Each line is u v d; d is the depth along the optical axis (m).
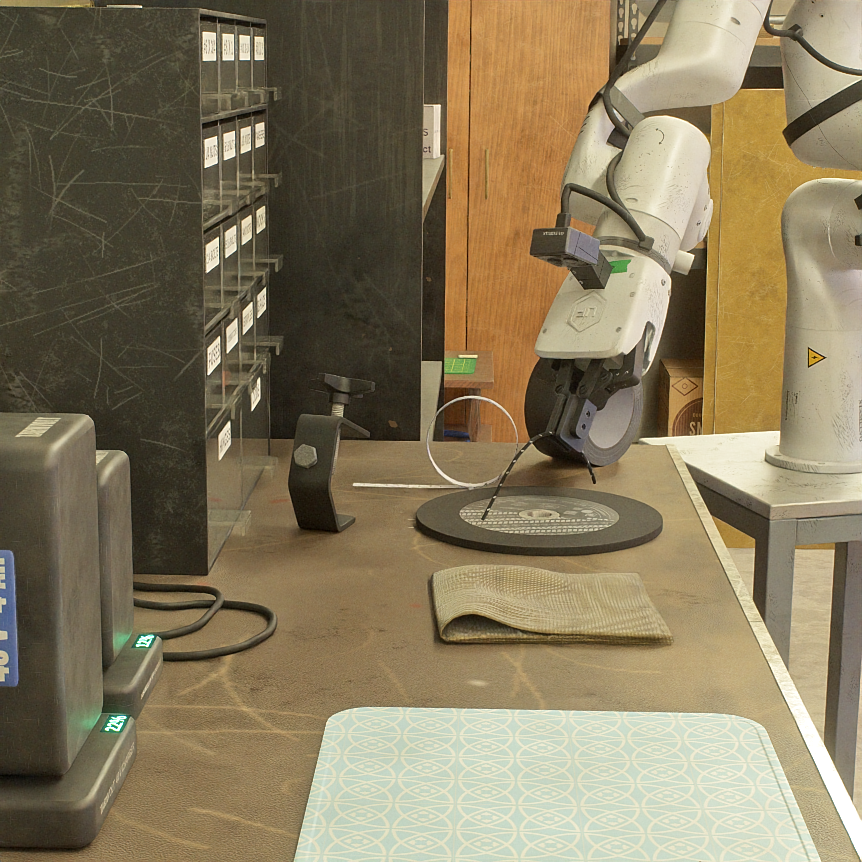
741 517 1.881
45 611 0.862
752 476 1.938
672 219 1.556
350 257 1.819
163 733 1.027
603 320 1.517
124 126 1.273
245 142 1.517
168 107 1.269
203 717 1.053
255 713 1.060
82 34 1.261
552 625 1.203
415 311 1.828
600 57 4.580
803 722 1.051
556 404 1.523
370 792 0.941
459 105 4.609
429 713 1.055
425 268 3.055
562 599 1.270
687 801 0.934
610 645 1.189
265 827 0.904
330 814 0.913
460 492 1.572
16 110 1.273
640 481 1.651
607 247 1.544
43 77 1.267
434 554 1.402
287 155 1.800
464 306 4.689
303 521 1.462
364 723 1.038
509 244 4.660
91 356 1.307
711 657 1.167
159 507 1.329
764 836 0.892
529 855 0.869
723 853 0.873
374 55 1.777
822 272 1.941
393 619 1.239
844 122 1.846
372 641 1.192
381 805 0.925
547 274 4.670
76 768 0.909
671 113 5.256
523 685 1.111
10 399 1.316
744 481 1.915
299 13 1.771
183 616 1.241
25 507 0.851
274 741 1.017
